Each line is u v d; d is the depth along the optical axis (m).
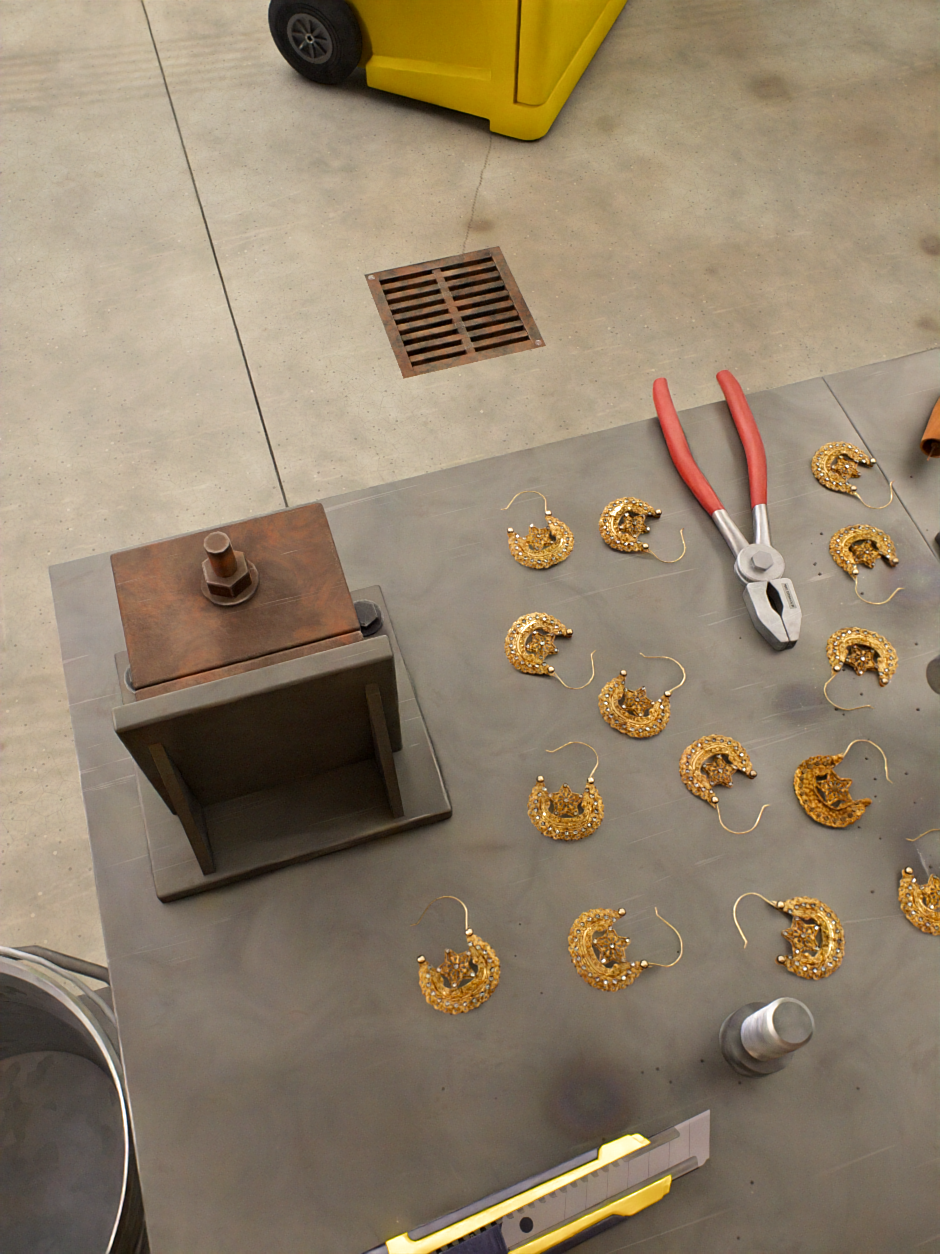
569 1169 0.450
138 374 1.790
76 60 2.205
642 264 1.933
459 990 0.495
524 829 0.536
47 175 2.031
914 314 1.881
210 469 1.695
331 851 0.525
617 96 2.170
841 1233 0.451
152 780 0.480
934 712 0.570
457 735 0.560
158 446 1.716
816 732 0.564
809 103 2.166
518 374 1.801
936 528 0.629
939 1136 0.470
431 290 1.897
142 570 0.473
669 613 0.598
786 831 0.537
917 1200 0.457
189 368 1.798
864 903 0.520
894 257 1.951
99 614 0.593
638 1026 0.491
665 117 2.139
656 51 2.245
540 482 0.642
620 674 0.574
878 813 0.542
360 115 2.130
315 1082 0.477
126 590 0.468
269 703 0.450
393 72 2.077
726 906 0.518
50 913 1.350
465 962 0.501
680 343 1.840
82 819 1.411
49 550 1.617
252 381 1.795
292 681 0.442
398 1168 0.461
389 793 0.512
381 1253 0.434
